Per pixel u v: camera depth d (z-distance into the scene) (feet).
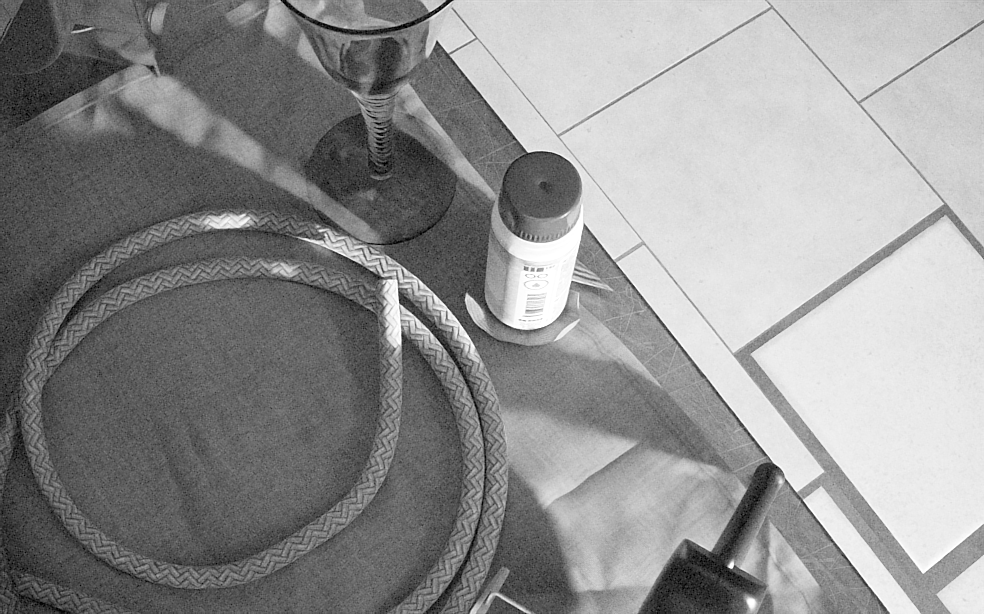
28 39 1.932
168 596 1.863
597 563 1.911
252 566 1.832
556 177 1.748
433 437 1.964
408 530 1.908
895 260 5.397
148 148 2.105
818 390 5.186
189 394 1.936
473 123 2.150
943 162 5.568
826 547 1.937
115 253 2.002
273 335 2.006
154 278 1.990
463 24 5.683
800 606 1.902
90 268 1.986
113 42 2.125
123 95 2.134
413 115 2.146
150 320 1.992
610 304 2.053
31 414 1.895
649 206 5.424
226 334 2.001
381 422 1.939
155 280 1.989
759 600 1.735
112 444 1.935
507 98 5.566
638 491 1.949
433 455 1.955
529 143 5.497
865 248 5.408
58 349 1.948
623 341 2.033
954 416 5.176
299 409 1.968
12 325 1.988
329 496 1.906
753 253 5.375
